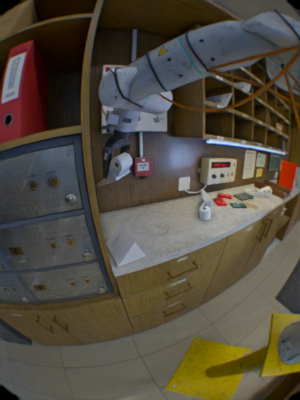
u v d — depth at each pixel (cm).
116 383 41.1
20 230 30.8
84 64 21.9
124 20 33.8
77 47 28.2
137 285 53.2
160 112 41.2
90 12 21.5
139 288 54.5
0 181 24.2
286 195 105.9
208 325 87.6
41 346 52.1
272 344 16.7
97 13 13.8
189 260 60.4
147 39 50.2
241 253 86.3
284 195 103.3
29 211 30.8
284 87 16.4
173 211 83.4
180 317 98.1
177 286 66.0
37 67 23.4
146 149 78.5
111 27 38.5
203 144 92.3
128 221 73.8
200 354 63.4
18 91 19.1
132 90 25.9
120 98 27.0
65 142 29.4
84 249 42.0
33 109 30.0
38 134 24.5
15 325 34.5
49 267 38.7
